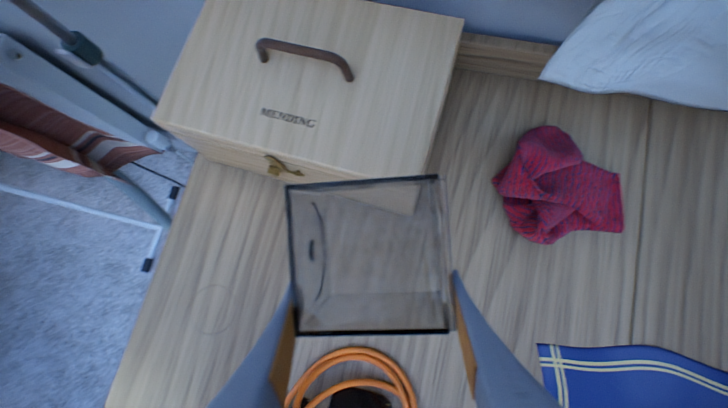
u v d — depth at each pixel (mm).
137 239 1480
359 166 372
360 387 445
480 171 496
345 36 410
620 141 488
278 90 401
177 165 1543
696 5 208
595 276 451
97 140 547
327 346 460
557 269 457
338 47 407
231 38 423
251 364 155
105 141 555
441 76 387
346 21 415
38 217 1544
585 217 461
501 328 447
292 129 388
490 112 515
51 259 1493
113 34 769
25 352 1411
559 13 443
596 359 429
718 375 413
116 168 612
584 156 488
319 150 380
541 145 449
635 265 451
